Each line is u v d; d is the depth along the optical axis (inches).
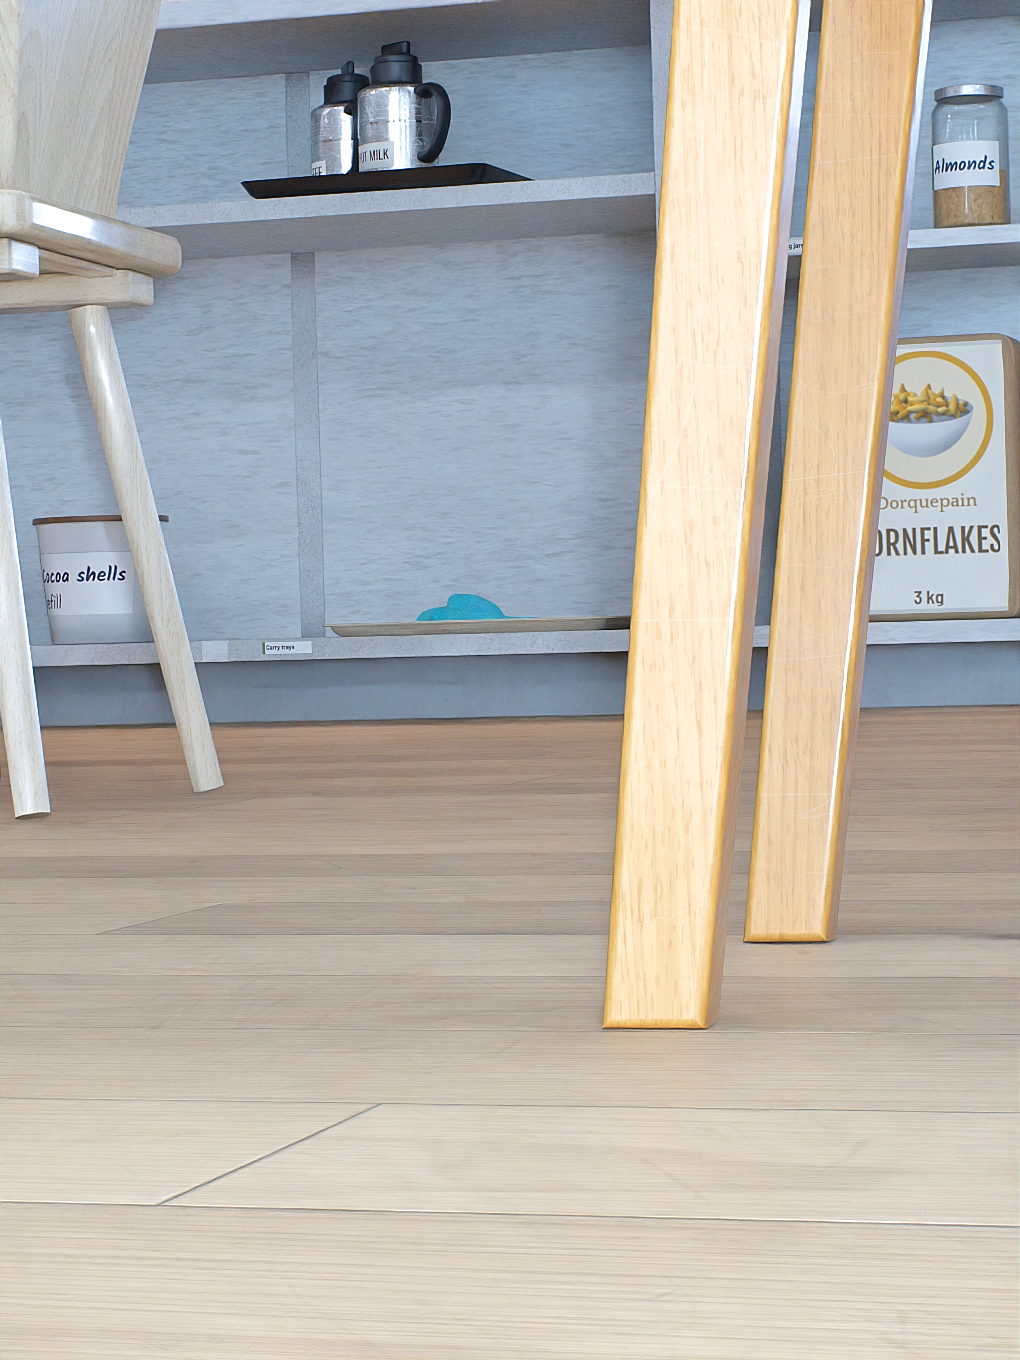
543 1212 29.06
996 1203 28.87
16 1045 42.08
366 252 203.47
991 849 71.96
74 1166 32.31
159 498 207.71
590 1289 25.64
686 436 41.20
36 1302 25.74
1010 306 192.35
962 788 97.30
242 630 206.33
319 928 57.43
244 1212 29.48
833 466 52.10
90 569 194.32
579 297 199.69
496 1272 26.42
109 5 102.24
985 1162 31.04
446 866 71.47
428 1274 26.41
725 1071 37.79
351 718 189.62
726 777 41.43
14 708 94.10
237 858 75.89
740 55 40.76
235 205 188.42
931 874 65.52
